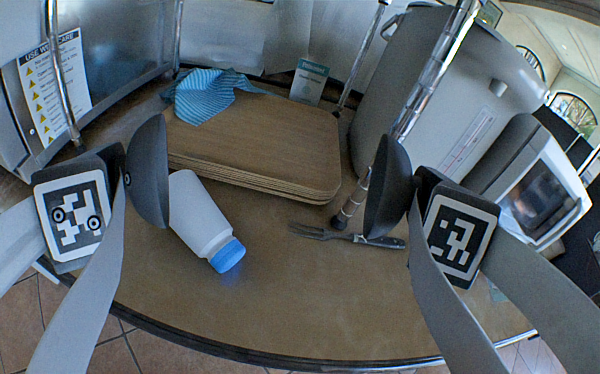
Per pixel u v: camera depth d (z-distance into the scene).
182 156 0.261
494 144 0.313
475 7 0.089
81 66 0.196
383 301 0.246
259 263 0.239
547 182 0.246
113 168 0.052
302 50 0.552
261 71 0.619
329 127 0.427
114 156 0.053
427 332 0.227
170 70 0.514
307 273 0.247
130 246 0.199
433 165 0.325
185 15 0.498
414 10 0.228
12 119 0.103
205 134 0.314
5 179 0.144
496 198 0.294
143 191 0.050
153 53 0.375
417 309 0.248
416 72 0.238
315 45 0.579
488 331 0.241
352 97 0.692
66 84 0.181
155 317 0.165
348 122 0.541
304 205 0.315
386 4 0.318
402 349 0.207
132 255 0.194
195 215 0.195
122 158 0.056
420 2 0.212
